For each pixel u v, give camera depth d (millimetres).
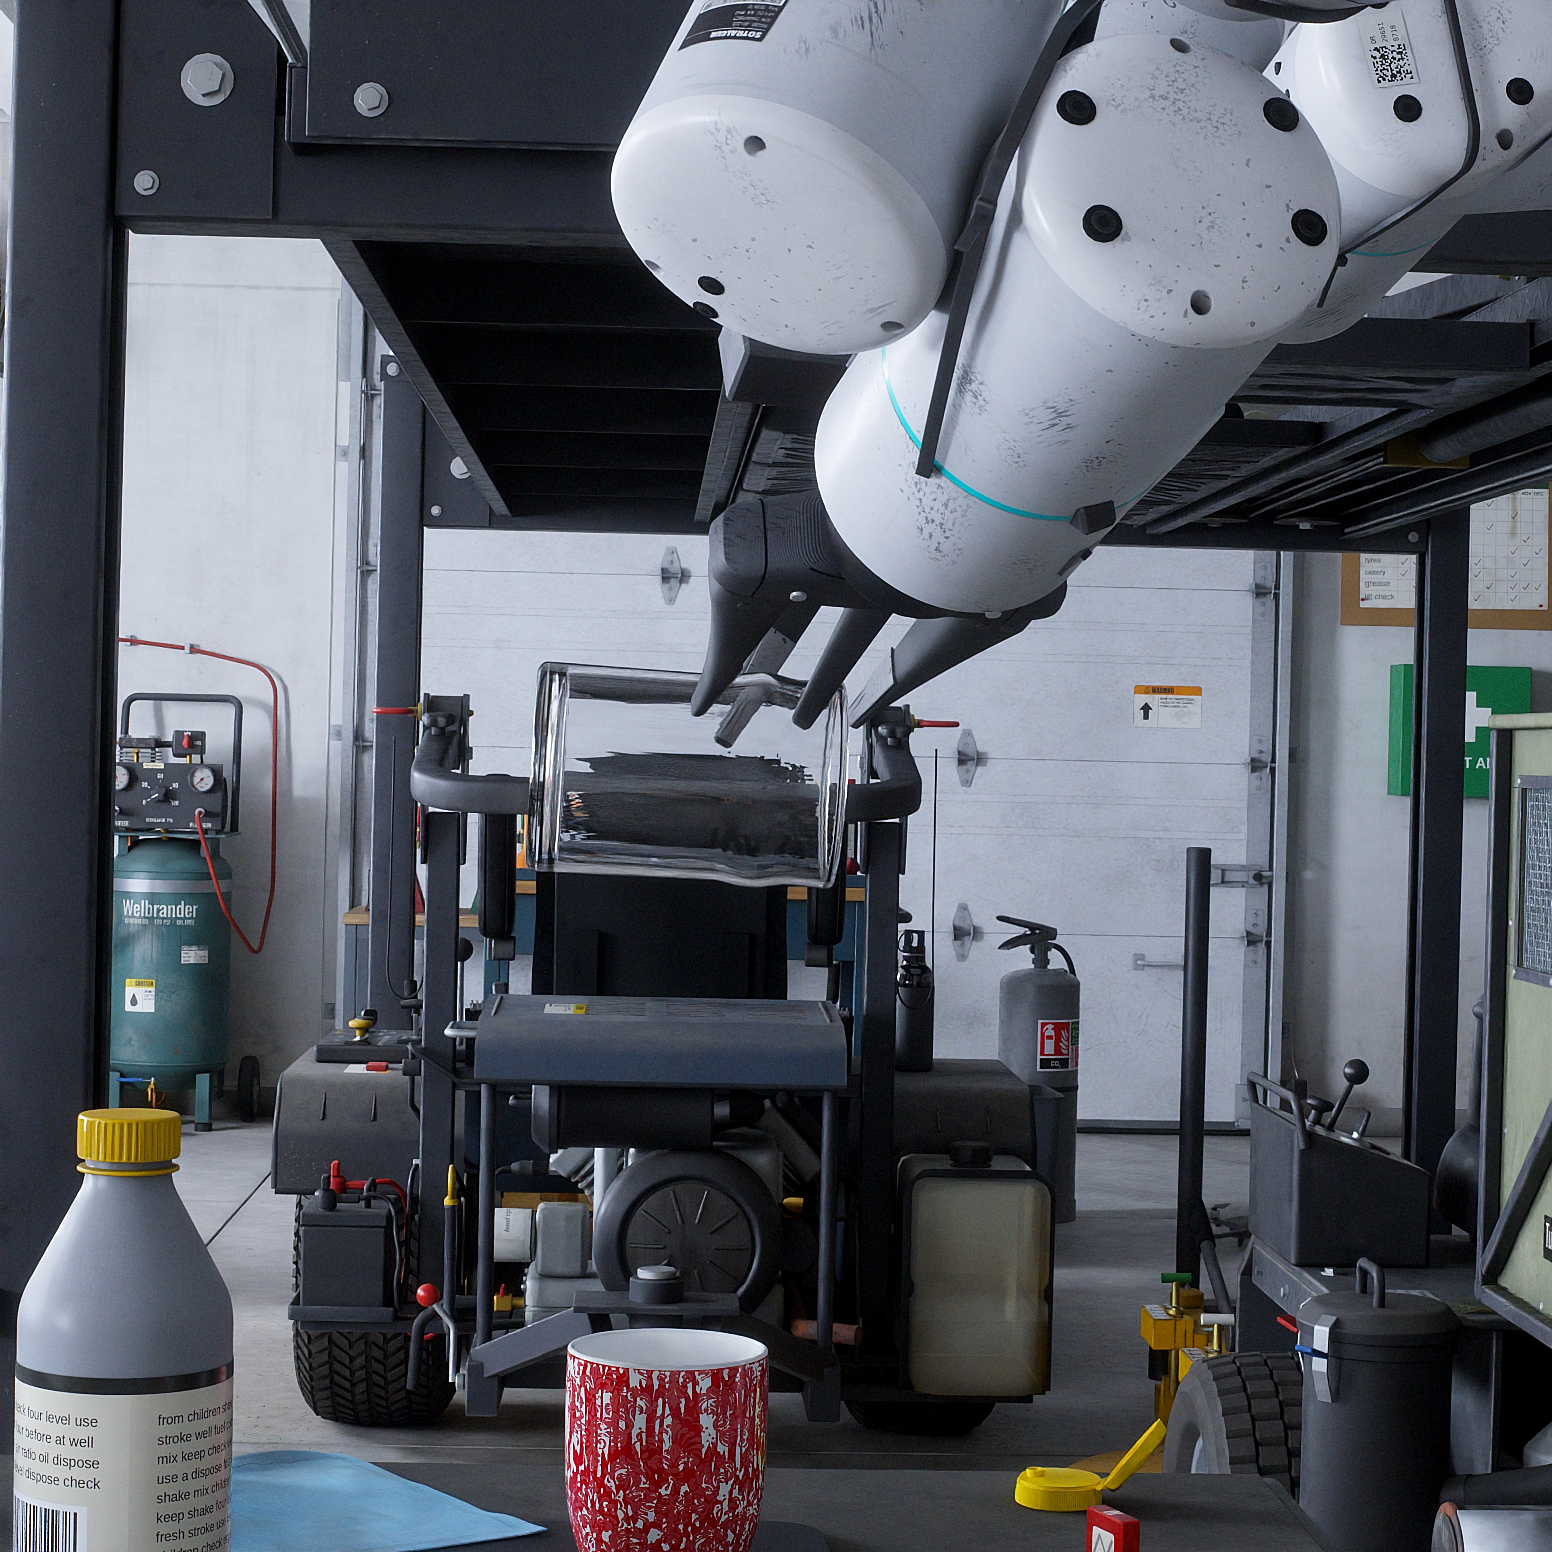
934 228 868
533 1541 1354
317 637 9594
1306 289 861
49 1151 2977
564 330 4747
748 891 5013
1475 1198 3688
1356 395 4211
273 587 9588
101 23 2972
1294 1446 3511
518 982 9573
